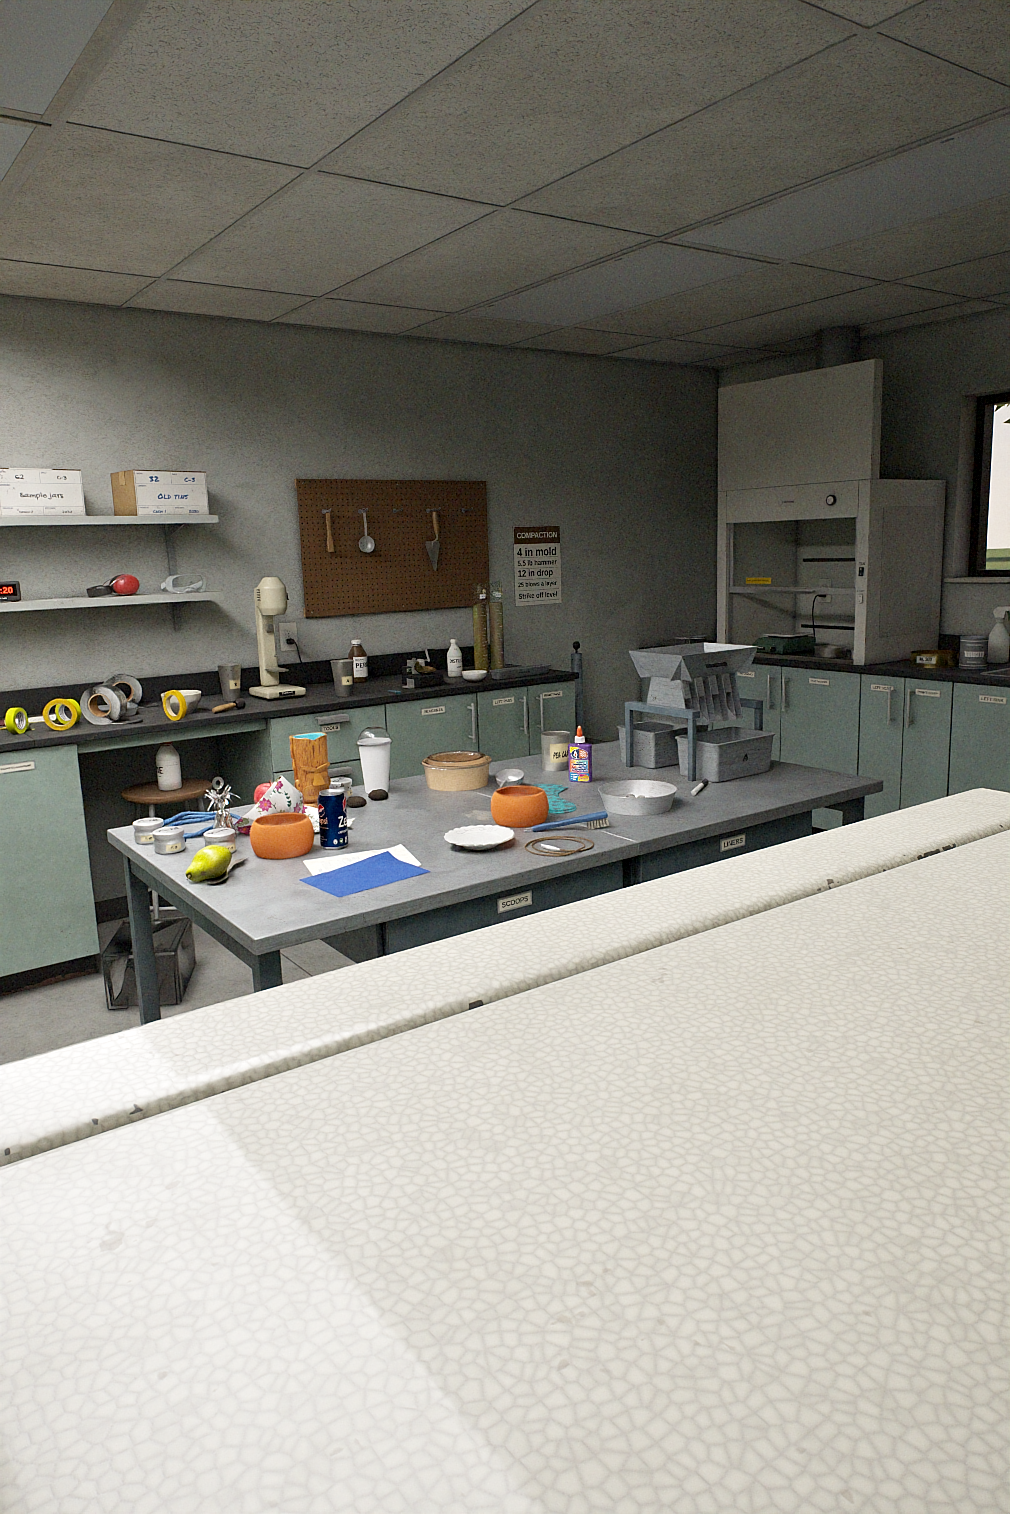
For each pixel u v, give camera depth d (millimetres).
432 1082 235
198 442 4269
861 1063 237
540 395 5220
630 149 2573
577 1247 178
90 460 4038
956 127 2502
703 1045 248
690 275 3797
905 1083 228
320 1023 271
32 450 3915
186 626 4343
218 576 4393
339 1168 203
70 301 3903
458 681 4603
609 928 331
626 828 2290
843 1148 204
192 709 3916
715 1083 231
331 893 1916
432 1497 132
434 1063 244
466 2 1862
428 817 2440
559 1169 201
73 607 3838
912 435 4988
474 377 4984
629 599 5750
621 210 3057
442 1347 157
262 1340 159
